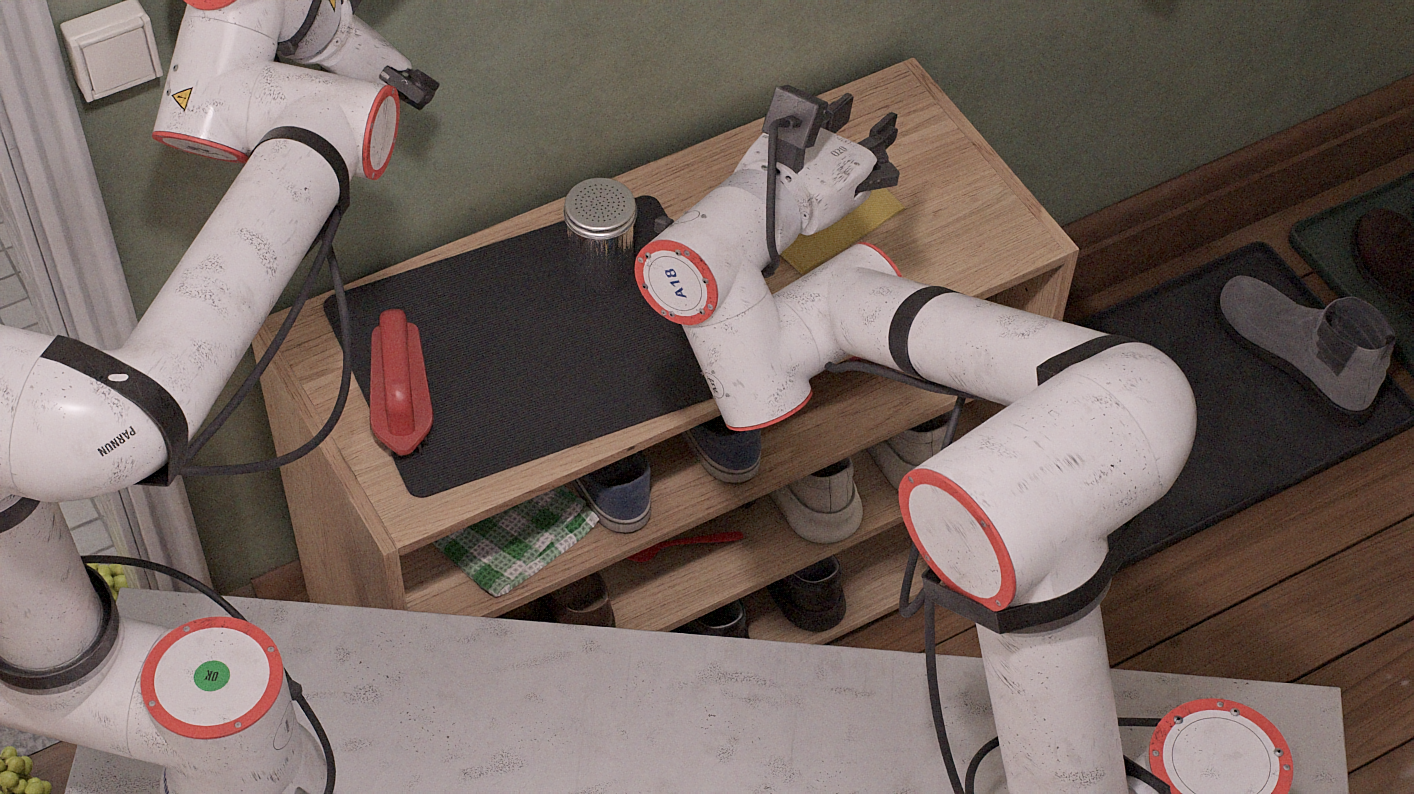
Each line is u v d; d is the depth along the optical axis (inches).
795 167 79.71
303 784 81.78
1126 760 75.99
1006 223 101.07
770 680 86.88
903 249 100.13
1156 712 86.36
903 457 111.02
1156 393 65.54
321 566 106.81
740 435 100.23
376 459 93.37
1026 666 67.47
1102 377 65.61
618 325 97.30
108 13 81.41
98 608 76.65
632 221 95.60
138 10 81.52
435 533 91.50
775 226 78.12
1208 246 134.40
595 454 93.68
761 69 102.92
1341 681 117.91
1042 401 65.36
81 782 84.01
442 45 91.62
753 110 104.85
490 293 98.18
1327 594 120.91
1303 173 133.93
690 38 98.89
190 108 75.17
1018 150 118.46
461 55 92.59
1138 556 121.10
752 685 86.75
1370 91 132.46
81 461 63.69
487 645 87.56
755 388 77.81
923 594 67.85
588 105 98.82
